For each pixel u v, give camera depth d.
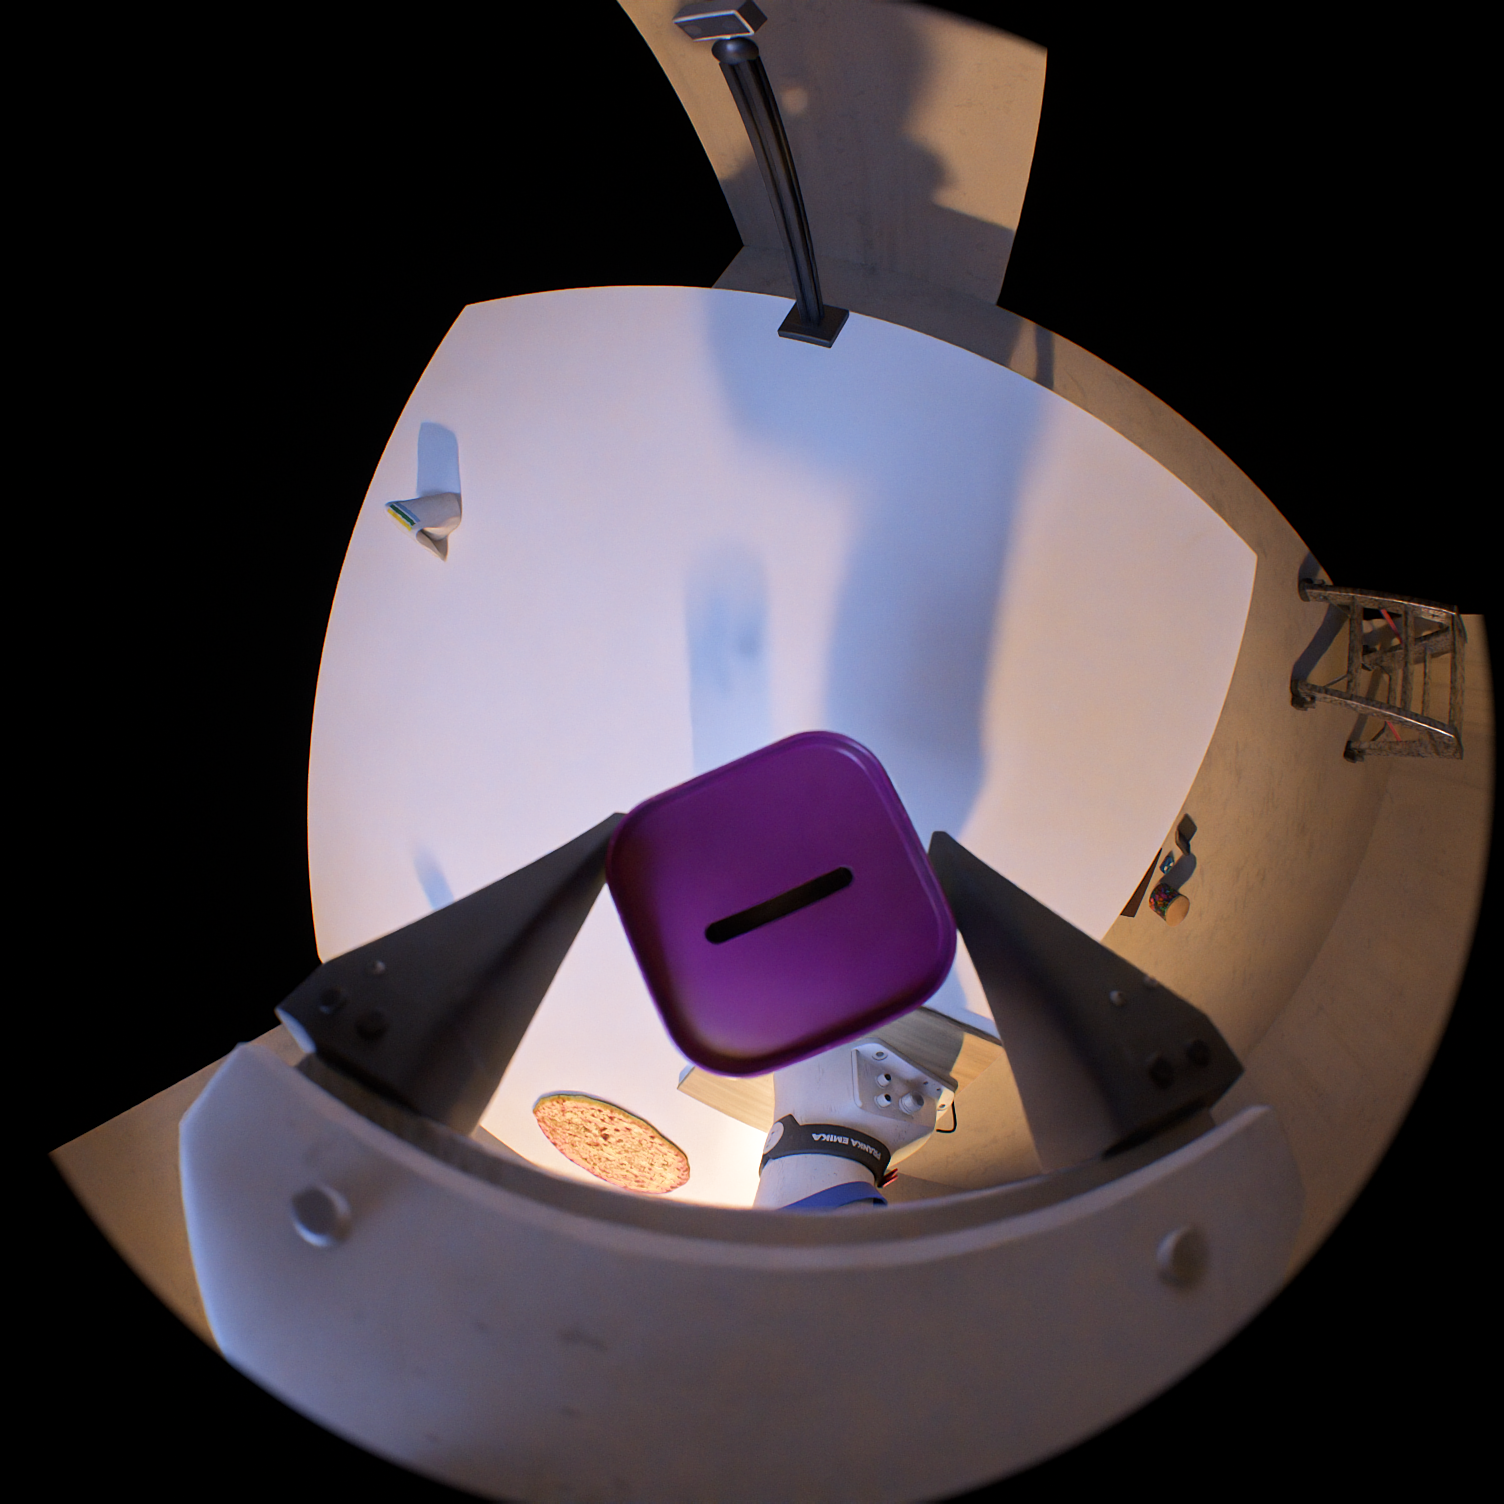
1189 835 0.910
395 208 0.226
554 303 0.398
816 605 0.378
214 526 0.379
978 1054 0.373
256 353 0.252
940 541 0.338
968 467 0.316
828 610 0.376
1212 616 0.252
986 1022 0.379
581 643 0.449
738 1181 0.517
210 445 0.285
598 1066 0.543
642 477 0.405
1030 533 0.310
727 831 0.097
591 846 0.091
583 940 0.506
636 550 0.418
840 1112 0.331
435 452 0.482
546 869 0.079
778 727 0.404
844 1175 0.263
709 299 0.347
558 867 0.081
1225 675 0.255
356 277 0.300
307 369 0.367
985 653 0.341
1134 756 0.306
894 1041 0.400
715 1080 0.472
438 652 0.514
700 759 0.429
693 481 0.391
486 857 0.534
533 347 0.416
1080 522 0.291
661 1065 0.507
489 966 0.052
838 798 0.096
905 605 0.356
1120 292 0.424
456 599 0.494
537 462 0.436
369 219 0.209
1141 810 0.308
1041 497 0.299
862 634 0.371
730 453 0.377
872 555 0.357
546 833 0.497
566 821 0.485
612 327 0.384
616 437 0.406
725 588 0.399
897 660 0.366
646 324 0.373
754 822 0.097
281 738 0.728
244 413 0.311
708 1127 0.508
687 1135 0.523
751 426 0.366
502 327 0.425
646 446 0.398
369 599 0.553
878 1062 0.398
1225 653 0.252
